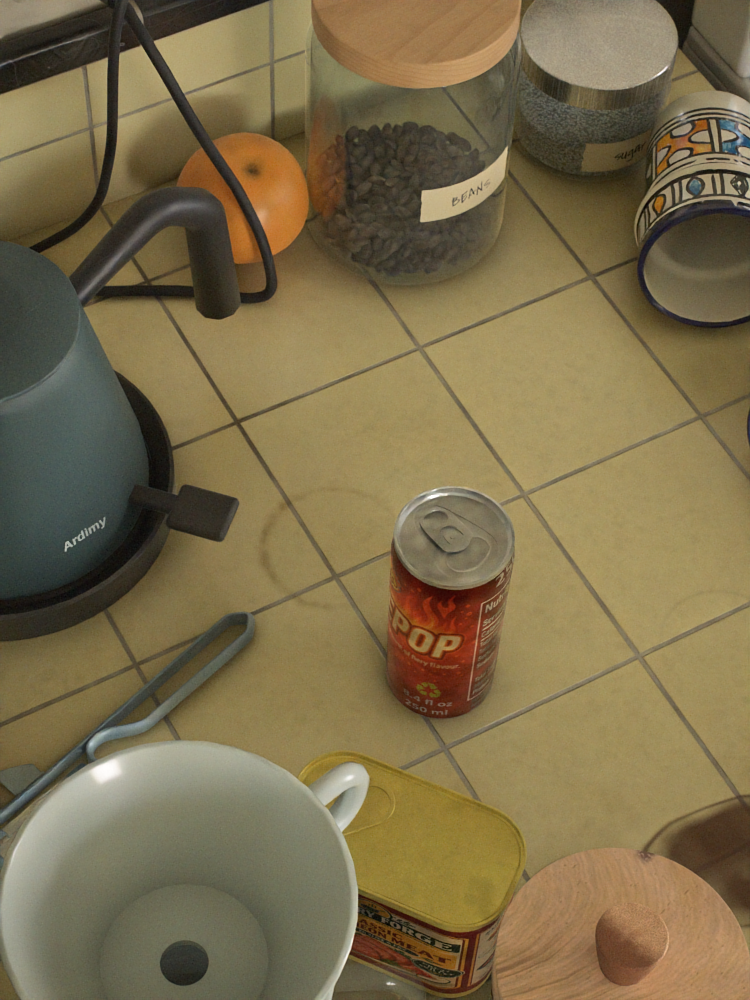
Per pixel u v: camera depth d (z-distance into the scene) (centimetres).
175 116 117.1
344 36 104.3
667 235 117.5
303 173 121.4
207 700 101.8
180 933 80.2
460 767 100.1
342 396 112.4
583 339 115.0
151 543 104.5
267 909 79.8
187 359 113.6
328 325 115.1
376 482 109.3
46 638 103.5
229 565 106.2
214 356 113.7
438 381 113.1
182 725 101.0
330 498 108.6
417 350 114.3
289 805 77.8
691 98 117.0
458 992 92.9
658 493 109.4
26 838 76.1
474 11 105.5
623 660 103.6
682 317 114.6
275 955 79.0
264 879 79.7
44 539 100.2
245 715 101.4
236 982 79.0
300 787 77.3
